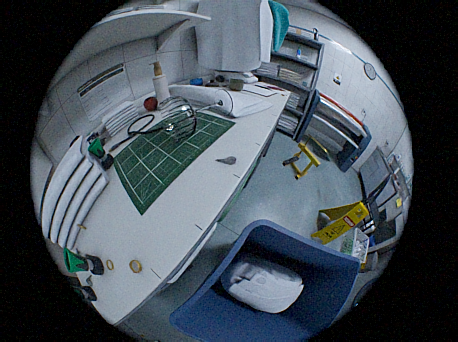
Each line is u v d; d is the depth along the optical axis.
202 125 0.275
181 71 0.558
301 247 0.270
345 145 1.198
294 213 0.960
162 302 0.376
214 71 0.794
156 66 0.235
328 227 0.610
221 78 0.675
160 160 0.202
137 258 0.093
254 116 0.318
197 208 0.150
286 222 0.911
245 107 0.329
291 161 1.327
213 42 0.413
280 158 1.431
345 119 0.772
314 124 1.575
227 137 0.247
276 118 0.322
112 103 0.315
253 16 0.168
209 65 0.563
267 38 0.269
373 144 0.657
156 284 0.074
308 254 0.280
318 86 1.044
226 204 0.159
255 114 0.328
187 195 0.162
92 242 0.077
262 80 1.621
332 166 1.357
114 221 0.120
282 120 1.682
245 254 0.557
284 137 1.746
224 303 0.301
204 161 0.203
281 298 0.217
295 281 0.281
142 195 0.155
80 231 0.075
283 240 0.306
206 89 0.325
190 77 0.652
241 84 0.473
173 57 0.433
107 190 0.155
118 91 0.307
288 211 0.980
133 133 0.280
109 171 0.186
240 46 0.384
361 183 1.075
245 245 0.687
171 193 0.163
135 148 0.229
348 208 0.499
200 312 0.174
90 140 0.234
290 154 1.487
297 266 0.515
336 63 0.478
